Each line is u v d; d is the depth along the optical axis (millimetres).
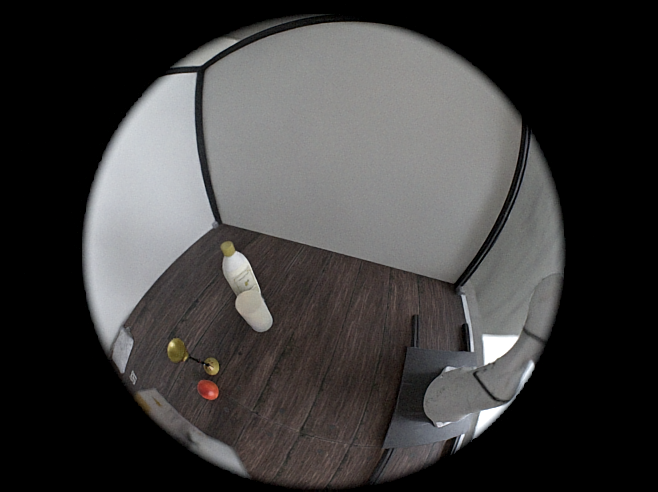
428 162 325
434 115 231
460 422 113
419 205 414
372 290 512
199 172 550
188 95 250
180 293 427
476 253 411
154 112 160
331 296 490
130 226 279
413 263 550
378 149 357
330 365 329
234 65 212
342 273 565
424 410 189
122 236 245
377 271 578
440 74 129
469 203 334
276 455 121
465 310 431
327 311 450
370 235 544
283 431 183
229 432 144
